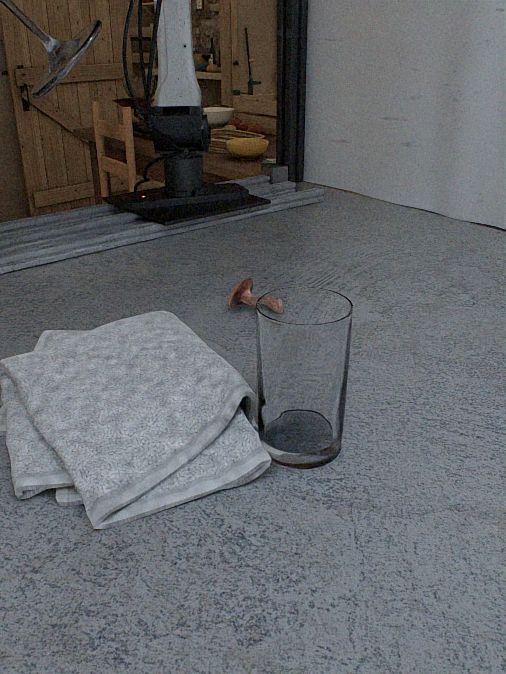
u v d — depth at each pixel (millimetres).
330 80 1102
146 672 282
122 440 403
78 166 4168
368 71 1029
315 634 301
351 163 1123
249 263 788
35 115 3847
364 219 970
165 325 521
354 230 916
